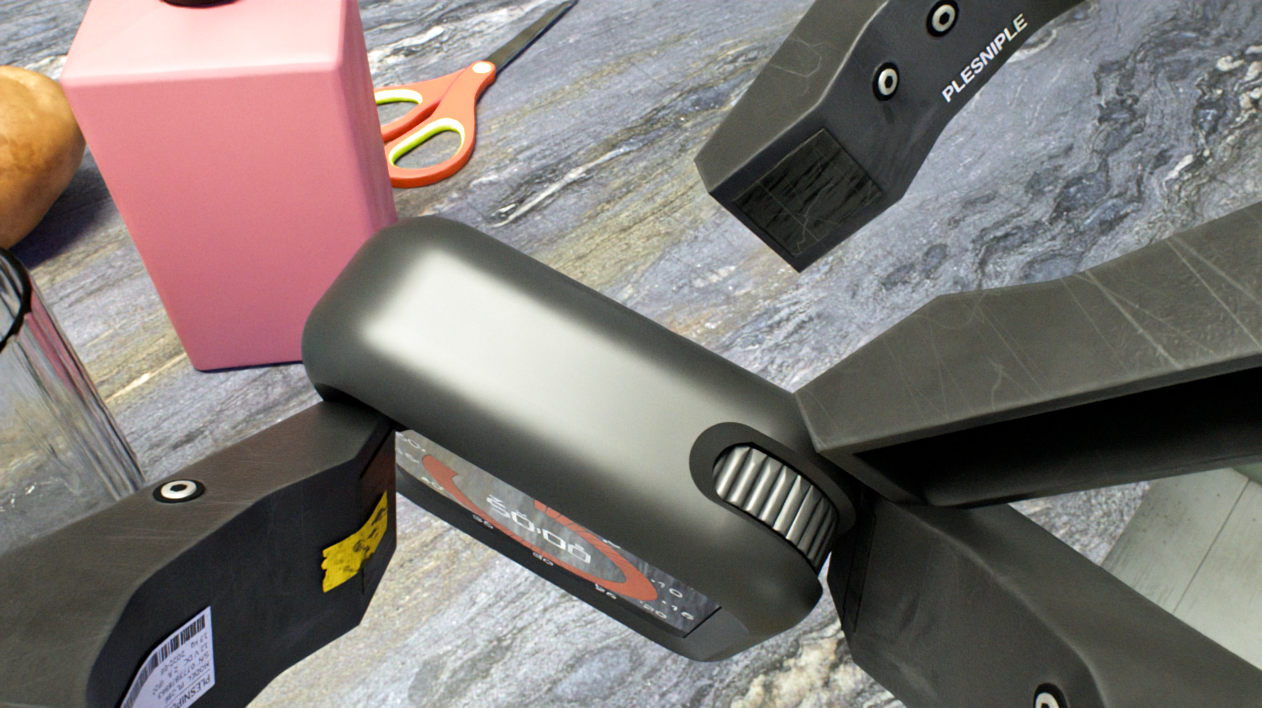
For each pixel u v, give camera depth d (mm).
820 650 278
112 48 254
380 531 128
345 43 271
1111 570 1145
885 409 98
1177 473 99
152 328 355
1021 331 91
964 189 435
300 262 309
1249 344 77
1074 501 318
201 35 258
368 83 328
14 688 73
